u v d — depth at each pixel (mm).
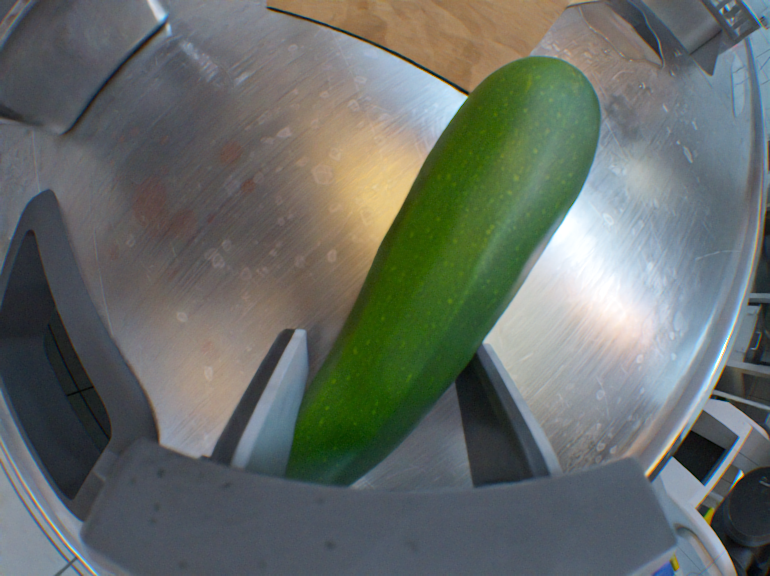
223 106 115
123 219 113
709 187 120
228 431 51
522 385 115
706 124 121
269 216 115
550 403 116
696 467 162
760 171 113
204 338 114
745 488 80
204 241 114
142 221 113
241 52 115
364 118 116
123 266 113
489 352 92
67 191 112
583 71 118
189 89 114
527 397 115
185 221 114
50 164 112
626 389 116
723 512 87
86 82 93
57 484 101
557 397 116
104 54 89
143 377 113
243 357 114
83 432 165
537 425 59
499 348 115
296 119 115
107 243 113
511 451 55
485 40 114
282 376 71
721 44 128
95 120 113
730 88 125
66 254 108
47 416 134
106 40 82
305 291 114
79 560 93
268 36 115
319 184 115
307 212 115
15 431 108
